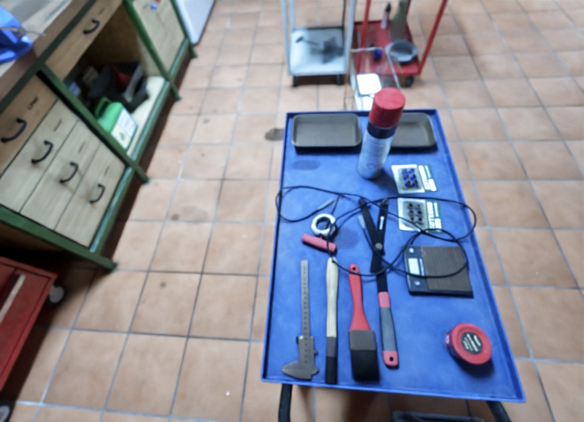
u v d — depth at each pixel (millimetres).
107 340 1314
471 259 601
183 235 1568
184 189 1734
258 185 1701
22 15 1149
